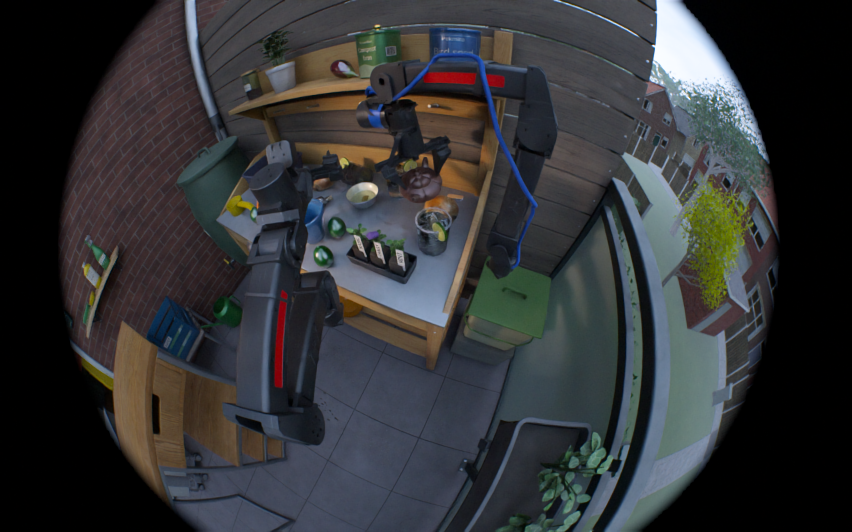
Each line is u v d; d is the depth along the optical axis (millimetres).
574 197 607
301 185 343
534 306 738
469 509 208
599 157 471
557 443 257
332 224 584
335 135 798
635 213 393
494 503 194
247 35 445
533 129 243
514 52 373
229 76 642
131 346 236
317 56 509
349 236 629
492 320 718
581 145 477
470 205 697
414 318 491
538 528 87
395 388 1111
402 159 441
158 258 754
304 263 573
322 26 430
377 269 524
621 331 328
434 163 495
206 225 853
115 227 370
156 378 247
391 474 772
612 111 355
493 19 320
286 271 264
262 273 240
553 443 259
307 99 690
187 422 437
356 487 698
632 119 336
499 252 450
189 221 973
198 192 724
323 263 529
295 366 252
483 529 150
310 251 599
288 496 562
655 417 122
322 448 846
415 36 405
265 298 220
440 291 514
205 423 482
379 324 1049
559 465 189
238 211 715
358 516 551
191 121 733
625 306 347
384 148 737
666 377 156
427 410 1026
